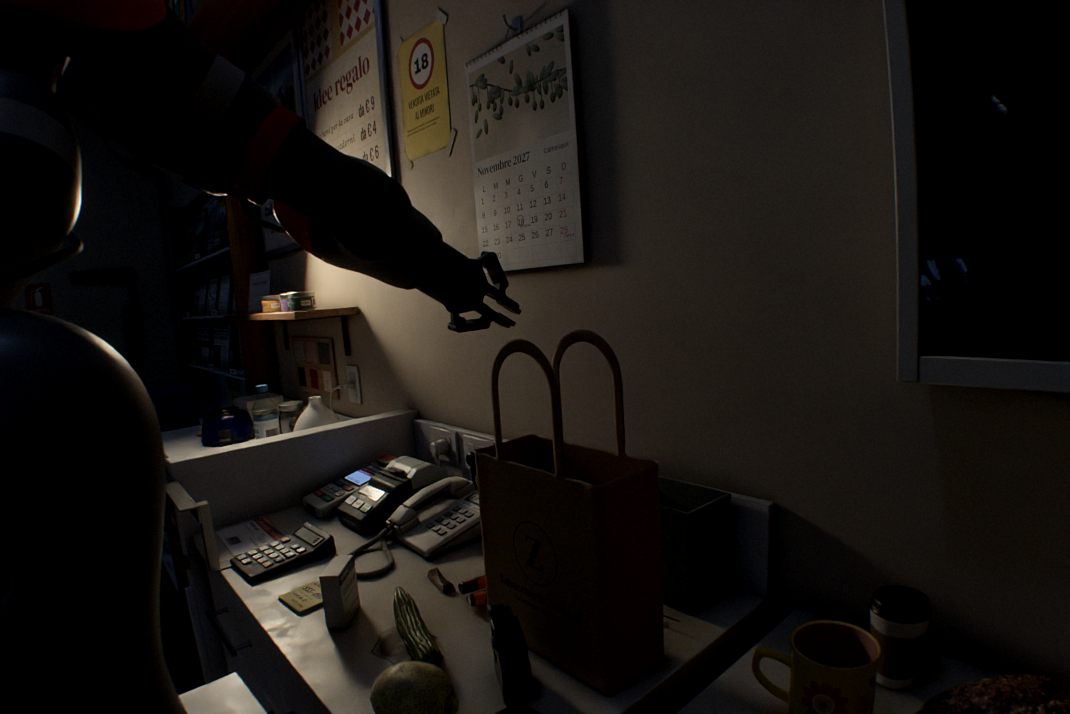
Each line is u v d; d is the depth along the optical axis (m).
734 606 0.823
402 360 1.603
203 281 3.097
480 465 0.788
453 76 1.255
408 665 0.630
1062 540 0.563
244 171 0.589
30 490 0.322
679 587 0.818
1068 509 0.557
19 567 0.336
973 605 0.641
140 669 0.387
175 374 4.073
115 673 0.365
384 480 1.260
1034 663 0.590
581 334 0.759
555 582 0.702
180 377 4.096
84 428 0.345
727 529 0.852
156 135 0.546
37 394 0.327
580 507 0.650
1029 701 0.450
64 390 0.340
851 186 0.692
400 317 1.578
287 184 0.604
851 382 0.727
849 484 0.745
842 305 0.722
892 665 0.616
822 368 0.753
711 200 0.840
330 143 1.743
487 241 1.218
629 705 0.643
